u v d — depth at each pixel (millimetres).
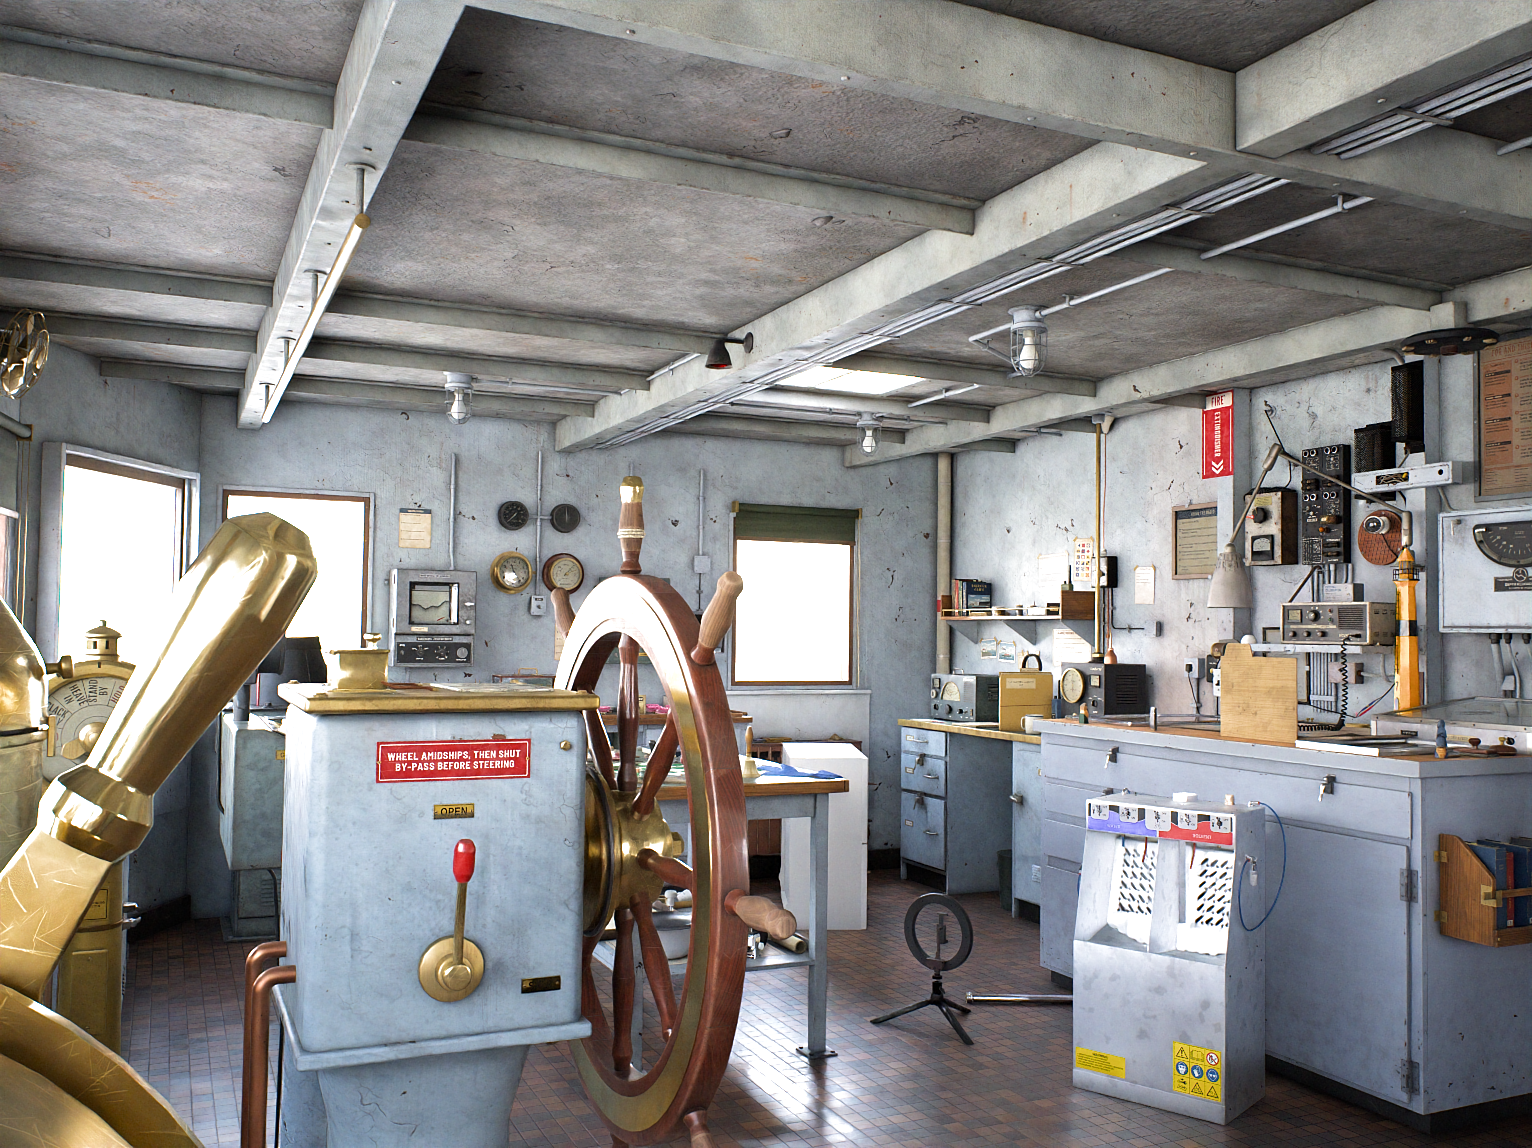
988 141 2773
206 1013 4424
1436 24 2030
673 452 6882
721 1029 1565
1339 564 5041
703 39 1973
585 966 2076
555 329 4380
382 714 1596
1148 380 5045
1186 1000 3609
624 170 2815
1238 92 2406
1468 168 2680
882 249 3562
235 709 2644
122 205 3274
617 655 6538
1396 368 4644
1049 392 5615
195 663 400
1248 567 5445
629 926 1891
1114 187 2717
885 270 3584
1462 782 3567
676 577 6867
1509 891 3392
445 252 3646
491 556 6460
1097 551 6080
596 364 5155
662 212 3272
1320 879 3774
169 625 403
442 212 3296
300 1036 1565
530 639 6529
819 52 2050
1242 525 5439
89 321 4473
